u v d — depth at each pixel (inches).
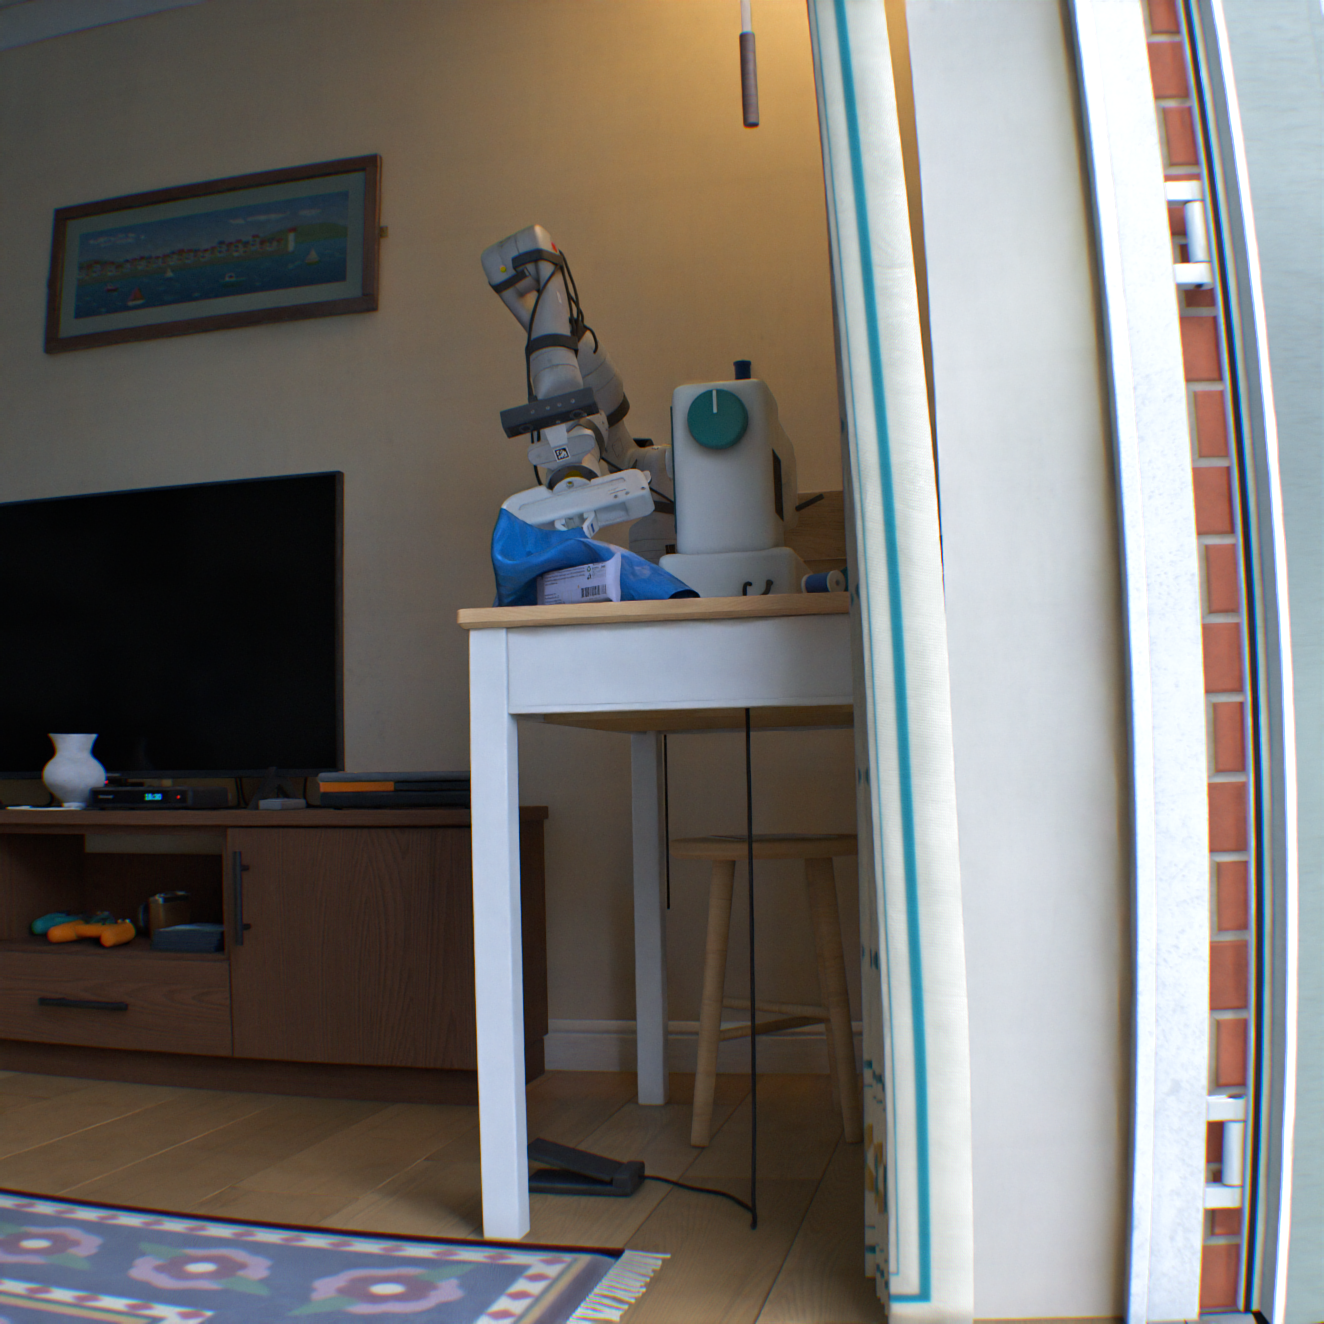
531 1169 84.70
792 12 118.41
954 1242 53.74
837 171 57.71
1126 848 57.17
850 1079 89.72
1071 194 59.19
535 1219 74.24
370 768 121.55
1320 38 53.90
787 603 69.33
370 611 122.43
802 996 113.21
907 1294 53.90
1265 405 52.85
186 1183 79.83
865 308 57.07
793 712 77.94
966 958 58.19
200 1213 73.91
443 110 124.23
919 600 55.74
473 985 101.13
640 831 103.90
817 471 115.59
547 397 88.35
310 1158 86.74
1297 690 52.04
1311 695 51.96
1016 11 60.11
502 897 71.71
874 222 57.11
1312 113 53.27
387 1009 102.29
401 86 125.25
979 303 59.73
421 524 122.00
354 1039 102.66
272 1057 103.87
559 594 75.99
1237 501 54.78
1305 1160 50.77
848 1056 89.96
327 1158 86.85
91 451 129.14
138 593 116.49
